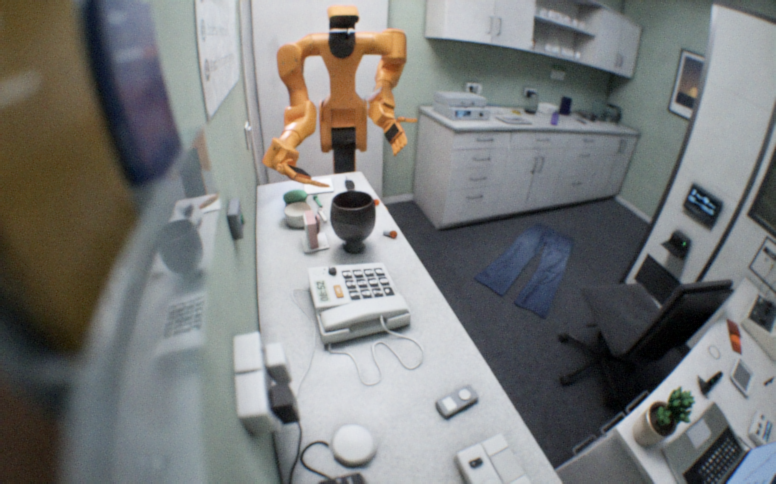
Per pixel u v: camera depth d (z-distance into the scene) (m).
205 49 0.428
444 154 2.252
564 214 2.907
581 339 1.571
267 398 0.372
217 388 0.294
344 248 0.918
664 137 2.476
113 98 0.131
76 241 0.088
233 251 0.569
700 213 1.303
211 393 0.271
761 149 0.856
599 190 3.031
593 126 2.579
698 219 1.348
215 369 0.308
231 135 0.712
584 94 2.937
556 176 2.646
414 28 2.071
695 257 1.393
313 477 0.422
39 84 0.062
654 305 1.288
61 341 0.070
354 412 0.531
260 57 1.710
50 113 0.072
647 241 1.753
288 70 1.163
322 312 0.678
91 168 0.105
